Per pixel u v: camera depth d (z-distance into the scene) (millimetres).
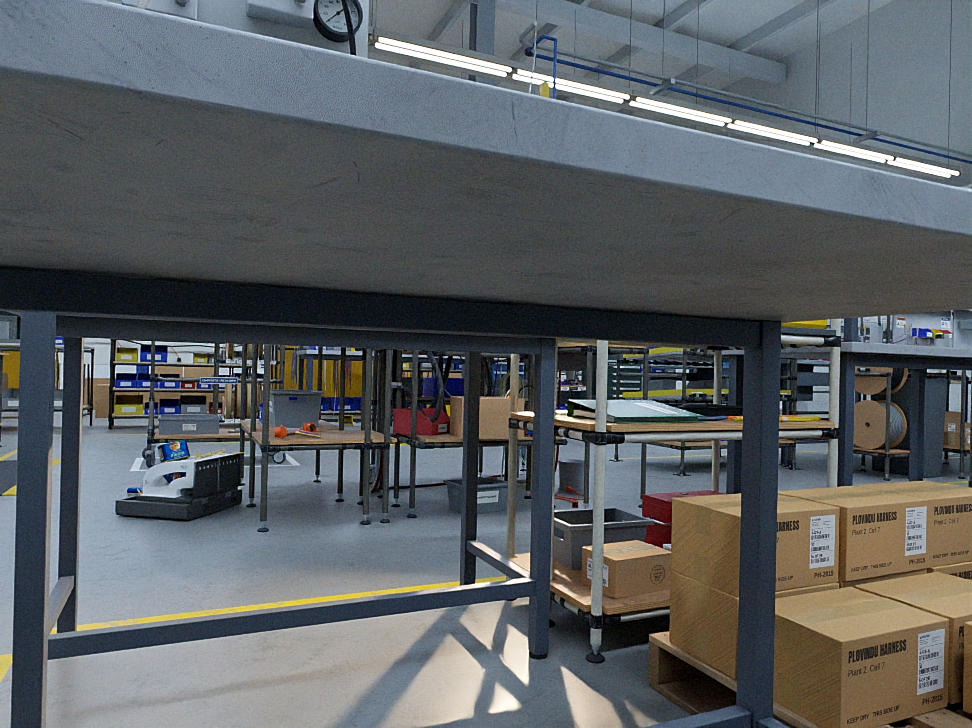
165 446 3227
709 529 1431
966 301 766
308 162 307
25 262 635
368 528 3094
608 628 1937
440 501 3779
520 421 2112
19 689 1020
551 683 1584
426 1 9718
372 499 3791
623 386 8492
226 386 6763
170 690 1506
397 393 3596
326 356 6975
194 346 9650
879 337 2588
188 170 324
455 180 330
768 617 1069
